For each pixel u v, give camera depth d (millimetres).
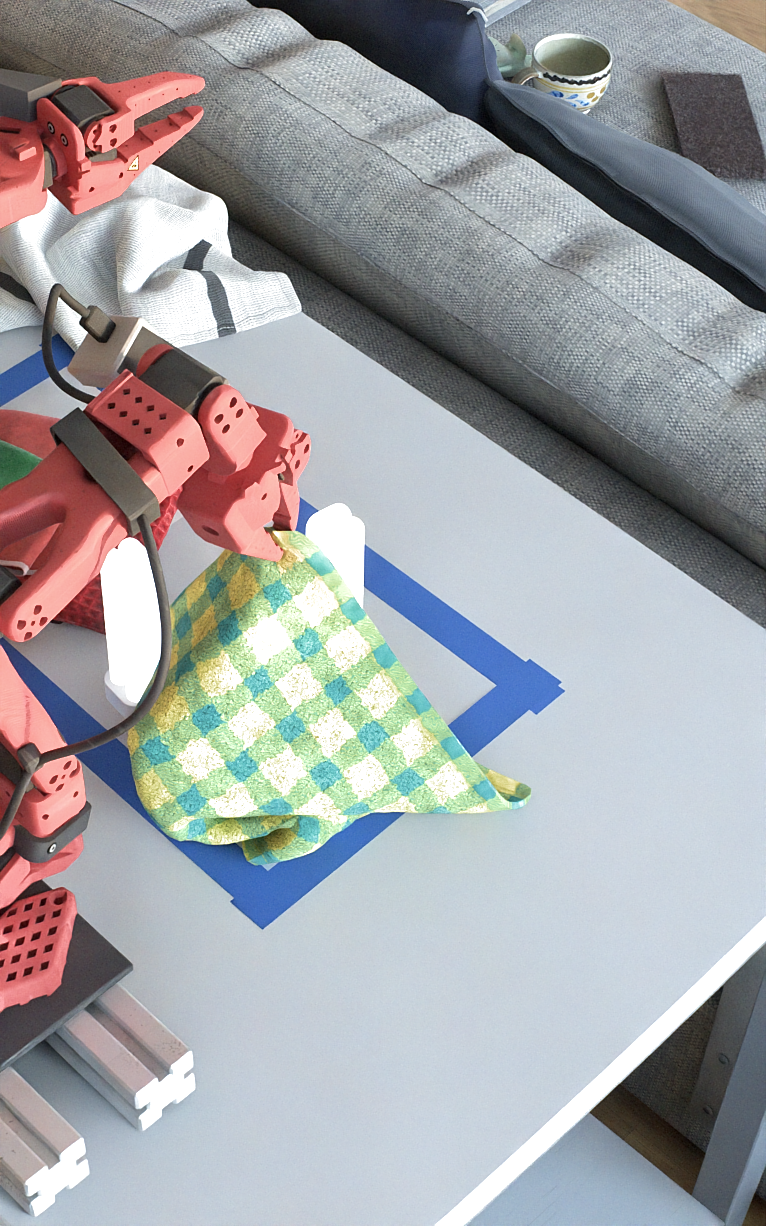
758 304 1777
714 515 1570
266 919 1212
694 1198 1731
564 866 1237
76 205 1231
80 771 1094
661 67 2466
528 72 2344
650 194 1850
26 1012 1115
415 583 1383
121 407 1016
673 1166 2000
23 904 1140
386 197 1691
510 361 1642
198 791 1201
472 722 1308
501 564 1395
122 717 1309
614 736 1301
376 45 1951
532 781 1278
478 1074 1145
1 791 1099
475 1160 1110
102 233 1560
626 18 2536
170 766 1196
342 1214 1088
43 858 1107
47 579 982
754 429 1534
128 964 1137
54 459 1017
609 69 2347
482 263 1640
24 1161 1063
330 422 1482
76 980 1129
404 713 1213
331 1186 1099
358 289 1771
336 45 1850
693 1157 2007
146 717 1198
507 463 1457
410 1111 1130
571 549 1404
